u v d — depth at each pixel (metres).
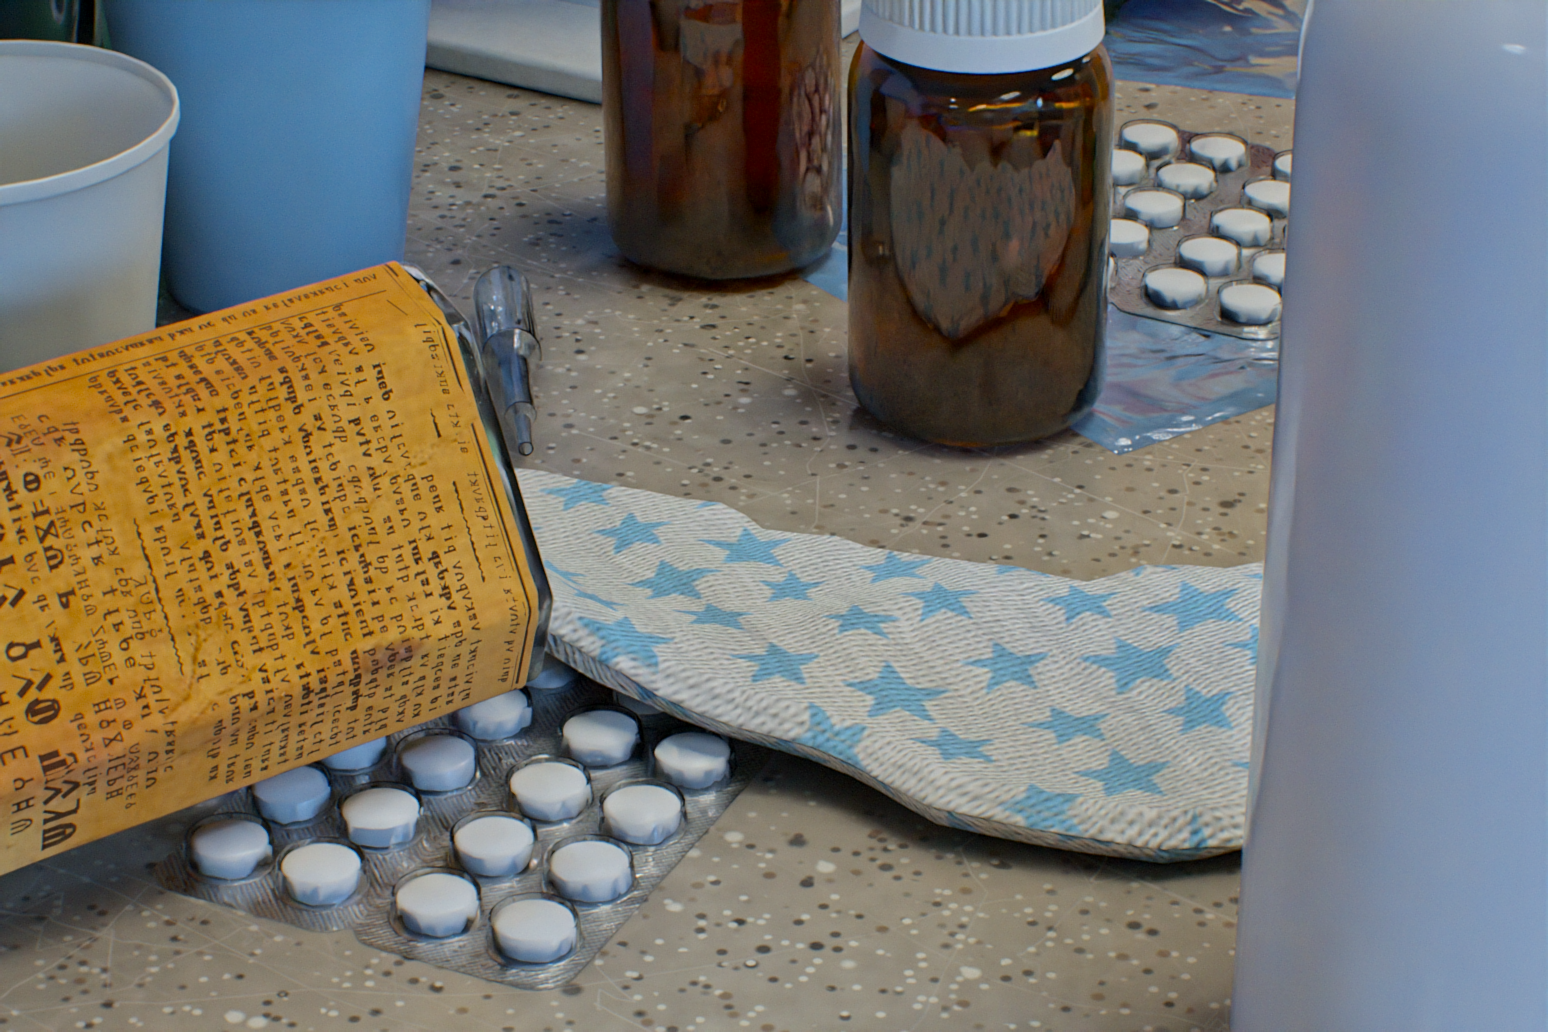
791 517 0.683
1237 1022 0.522
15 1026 0.541
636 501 0.670
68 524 0.548
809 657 0.610
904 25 0.671
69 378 0.559
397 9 0.730
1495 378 0.447
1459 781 0.473
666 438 0.711
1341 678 0.477
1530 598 0.459
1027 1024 0.543
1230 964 0.556
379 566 0.574
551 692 0.626
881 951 0.559
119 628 0.550
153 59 0.727
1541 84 0.430
